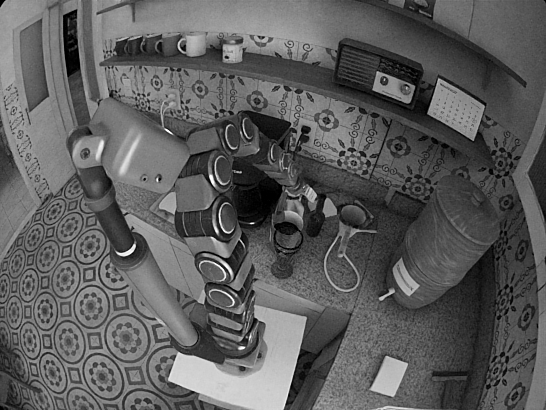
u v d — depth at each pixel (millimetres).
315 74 812
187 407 1194
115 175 173
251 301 413
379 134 970
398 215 1138
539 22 221
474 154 621
